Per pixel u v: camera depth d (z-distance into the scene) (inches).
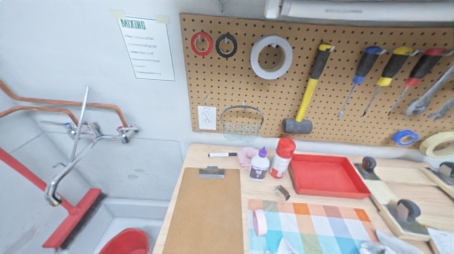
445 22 19.04
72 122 30.18
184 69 23.23
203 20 18.77
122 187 42.91
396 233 21.47
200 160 28.74
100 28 20.63
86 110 28.40
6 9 20.25
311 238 20.60
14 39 22.14
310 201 24.25
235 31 19.30
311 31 18.96
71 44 21.99
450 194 26.23
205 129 28.74
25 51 22.95
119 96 26.41
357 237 21.15
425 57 18.77
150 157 35.13
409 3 11.48
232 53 18.90
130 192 44.31
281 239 20.26
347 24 19.17
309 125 23.98
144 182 41.12
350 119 26.12
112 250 39.55
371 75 21.77
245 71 22.16
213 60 21.46
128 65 23.25
